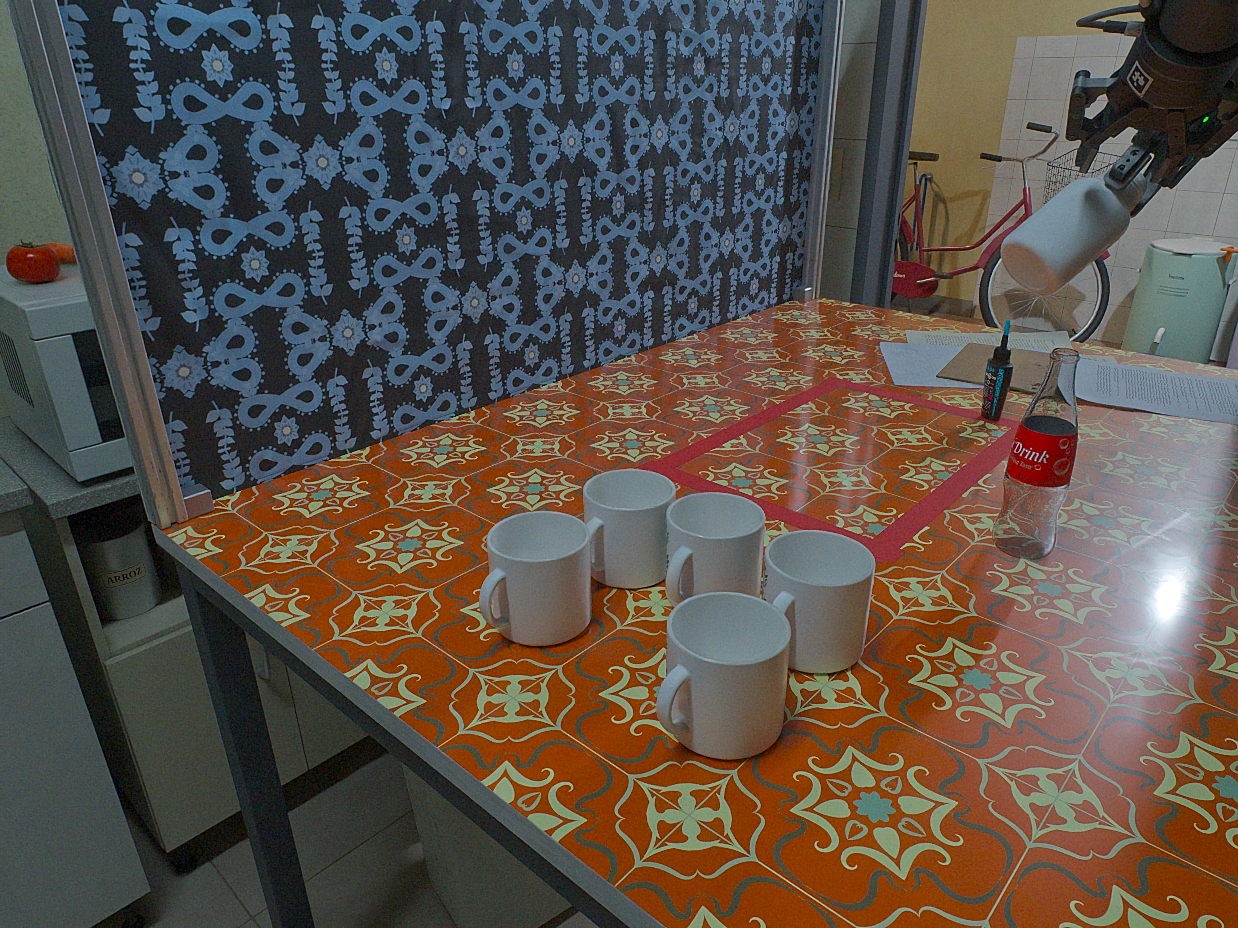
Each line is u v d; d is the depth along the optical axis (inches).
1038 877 20.26
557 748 24.27
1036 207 183.02
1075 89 28.02
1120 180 31.57
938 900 19.72
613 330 55.89
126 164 32.45
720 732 23.25
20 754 47.80
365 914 59.02
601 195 51.66
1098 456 42.26
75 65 30.41
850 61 75.61
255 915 59.08
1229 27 23.50
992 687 26.51
